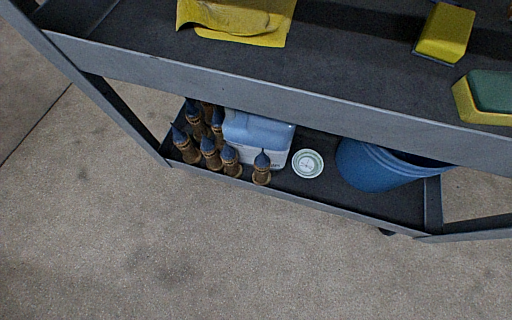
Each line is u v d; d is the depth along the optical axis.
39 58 1.043
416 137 0.248
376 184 0.575
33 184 0.797
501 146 0.225
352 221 0.751
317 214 0.760
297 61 0.334
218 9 0.371
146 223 0.744
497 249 0.720
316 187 0.657
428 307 0.654
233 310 0.647
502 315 0.649
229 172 0.633
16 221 0.745
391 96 0.309
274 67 0.329
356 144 0.528
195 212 0.760
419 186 0.660
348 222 0.750
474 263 0.703
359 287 0.672
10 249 0.711
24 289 0.667
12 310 0.645
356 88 0.314
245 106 0.291
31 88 0.972
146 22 0.368
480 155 0.245
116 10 0.380
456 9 0.349
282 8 0.369
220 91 0.277
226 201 0.776
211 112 0.682
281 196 0.622
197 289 0.667
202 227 0.740
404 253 0.712
